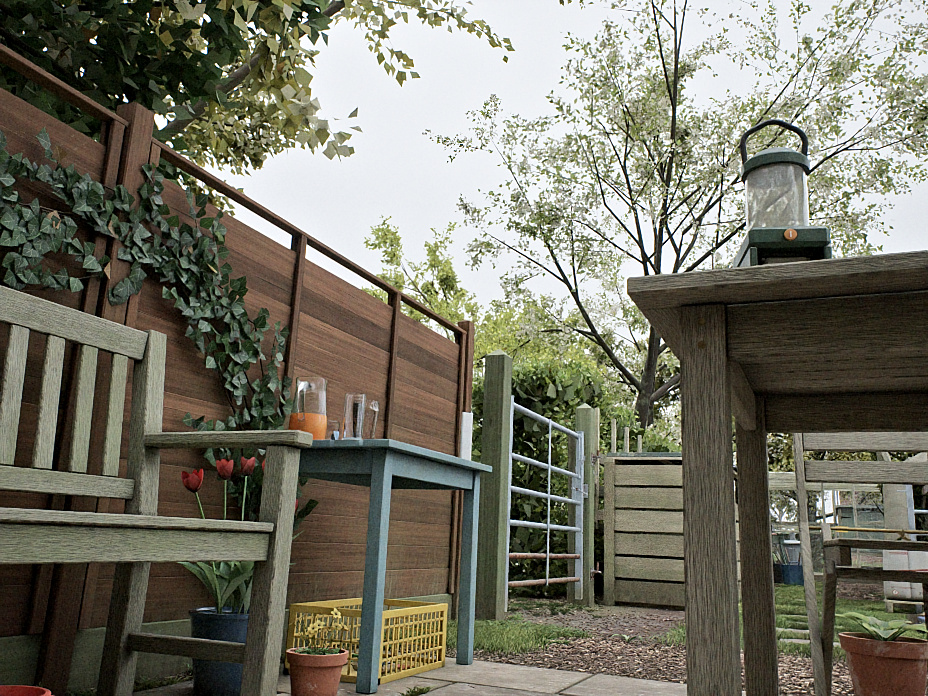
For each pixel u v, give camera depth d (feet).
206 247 8.161
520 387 21.792
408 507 12.131
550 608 17.583
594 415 19.984
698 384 3.266
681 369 3.315
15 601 6.265
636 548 19.601
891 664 7.074
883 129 29.623
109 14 14.665
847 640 7.338
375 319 11.534
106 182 7.192
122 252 7.245
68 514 4.430
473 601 9.228
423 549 12.500
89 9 15.442
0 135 6.175
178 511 7.847
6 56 6.421
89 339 6.490
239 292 8.618
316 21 17.026
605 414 26.297
